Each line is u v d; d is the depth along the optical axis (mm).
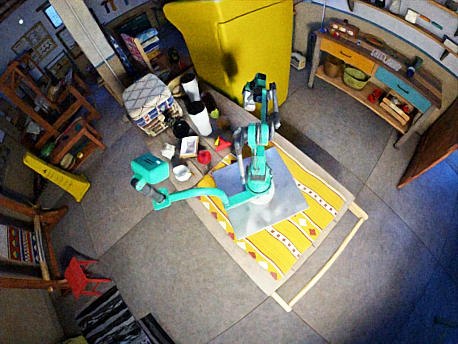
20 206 1205
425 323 642
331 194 757
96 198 1810
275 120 415
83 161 2143
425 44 845
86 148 2064
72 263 1135
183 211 1590
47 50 2473
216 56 1114
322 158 1609
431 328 584
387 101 1372
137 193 1750
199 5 782
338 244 1243
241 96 1363
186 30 1085
